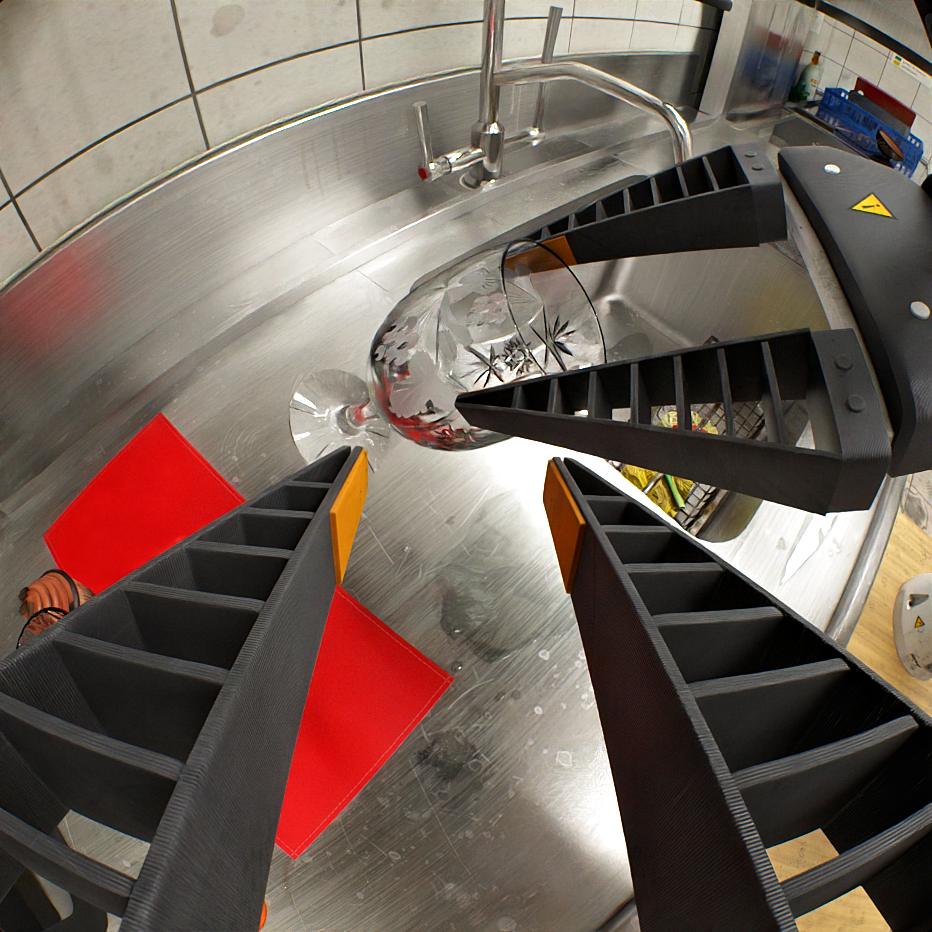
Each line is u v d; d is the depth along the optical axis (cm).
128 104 28.7
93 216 33.4
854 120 121.1
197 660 5.4
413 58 46.1
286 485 8.3
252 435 39.6
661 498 65.2
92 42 21.2
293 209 49.7
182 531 34.6
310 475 9.1
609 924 21.3
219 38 29.9
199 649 5.3
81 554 33.0
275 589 5.4
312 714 28.6
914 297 8.1
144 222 37.3
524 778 27.3
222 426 40.0
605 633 6.4
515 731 28.8
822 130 104.2
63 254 32.4
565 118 69.0
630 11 58.8
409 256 51.6
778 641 5.4
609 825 25.4
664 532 7.4
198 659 5.4
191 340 45.3
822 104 127.7
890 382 8.2
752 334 70.3
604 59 62.7
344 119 45.1
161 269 42.4
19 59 16.8
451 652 31.4
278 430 39.8
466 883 23.5
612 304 87.2
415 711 29.0
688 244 16.1
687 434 10.4
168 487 36.4
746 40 68.0
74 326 38.1
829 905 27.6
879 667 42.1
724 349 11.1
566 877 23.6
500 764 27.7
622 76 68.9
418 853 24.5
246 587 6.3
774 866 31.9
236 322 43.7
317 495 8.4
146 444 38.5
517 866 24.1
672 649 5.4
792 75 97.4
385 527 35.8
